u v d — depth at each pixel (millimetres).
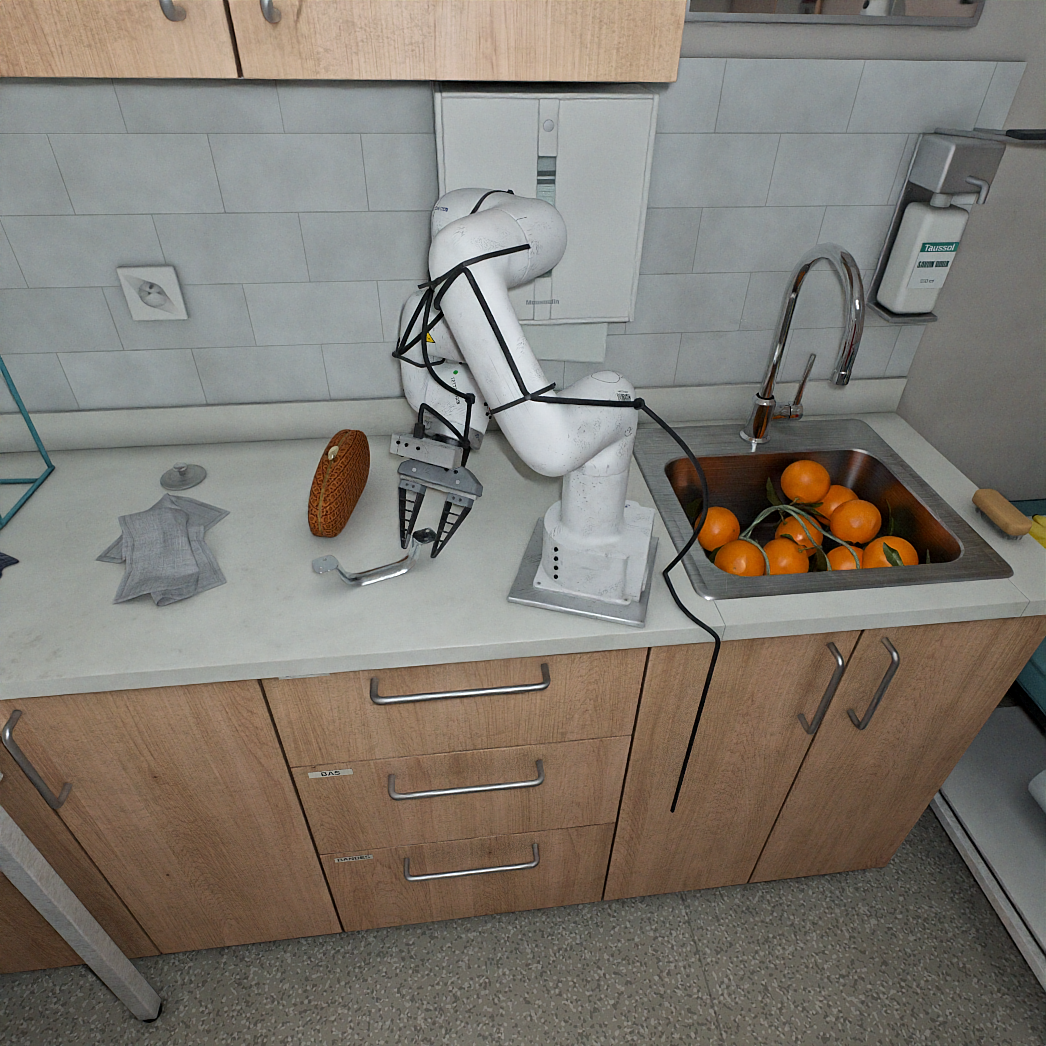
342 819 1078
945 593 928
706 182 1036
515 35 639
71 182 936
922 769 1203
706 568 955
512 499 1078
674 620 879
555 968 1367
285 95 906
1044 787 1349
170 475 1099
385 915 1294
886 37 956
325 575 933
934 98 1003
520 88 879
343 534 1003
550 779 1081
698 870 1338
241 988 1330
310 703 903
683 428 1253
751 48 944
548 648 860
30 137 900
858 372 1270
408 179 984
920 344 1259
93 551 963
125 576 922
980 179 971
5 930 1160
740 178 1038
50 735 879
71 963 1259
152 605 883
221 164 945
